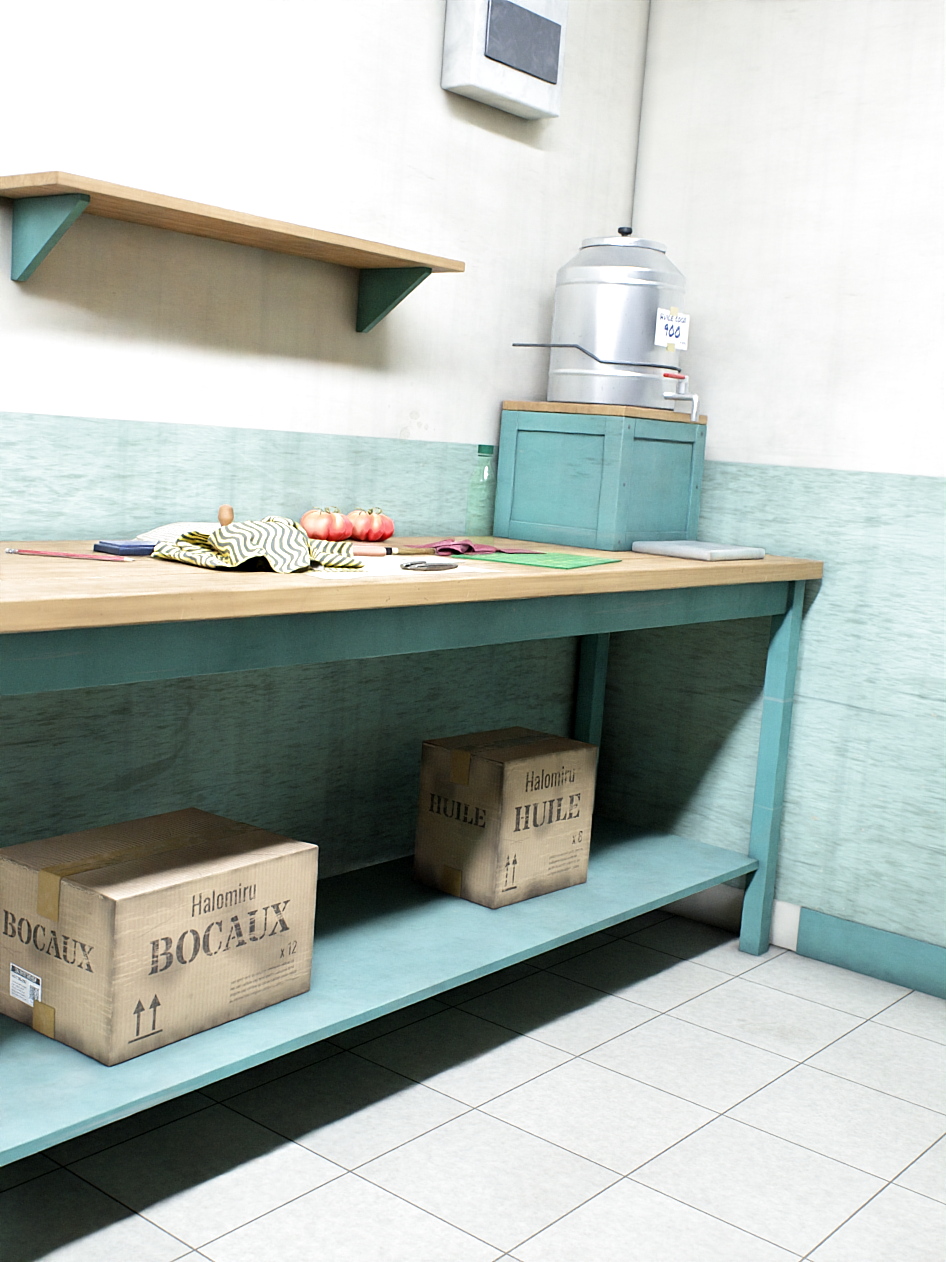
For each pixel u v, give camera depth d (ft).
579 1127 7.692
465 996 9.384
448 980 7.744
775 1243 6.697
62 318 7.409
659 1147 7.536
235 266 8.246
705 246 10.860
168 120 7.752
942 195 9.693
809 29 10.237
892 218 9.922
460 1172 7.132
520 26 9.444
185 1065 6.487
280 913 7.160
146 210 7.150
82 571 6.151
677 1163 7.381
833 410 10.273
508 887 9.018
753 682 10.788
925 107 9.736
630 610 8.626
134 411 7.838
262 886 7.030
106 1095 6.151
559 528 9.945
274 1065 8.175
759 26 10.482
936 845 9.953
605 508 9.688
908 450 9.937
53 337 7.383
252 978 7.060
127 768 8.130
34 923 6.680
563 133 10.443
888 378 10.001
